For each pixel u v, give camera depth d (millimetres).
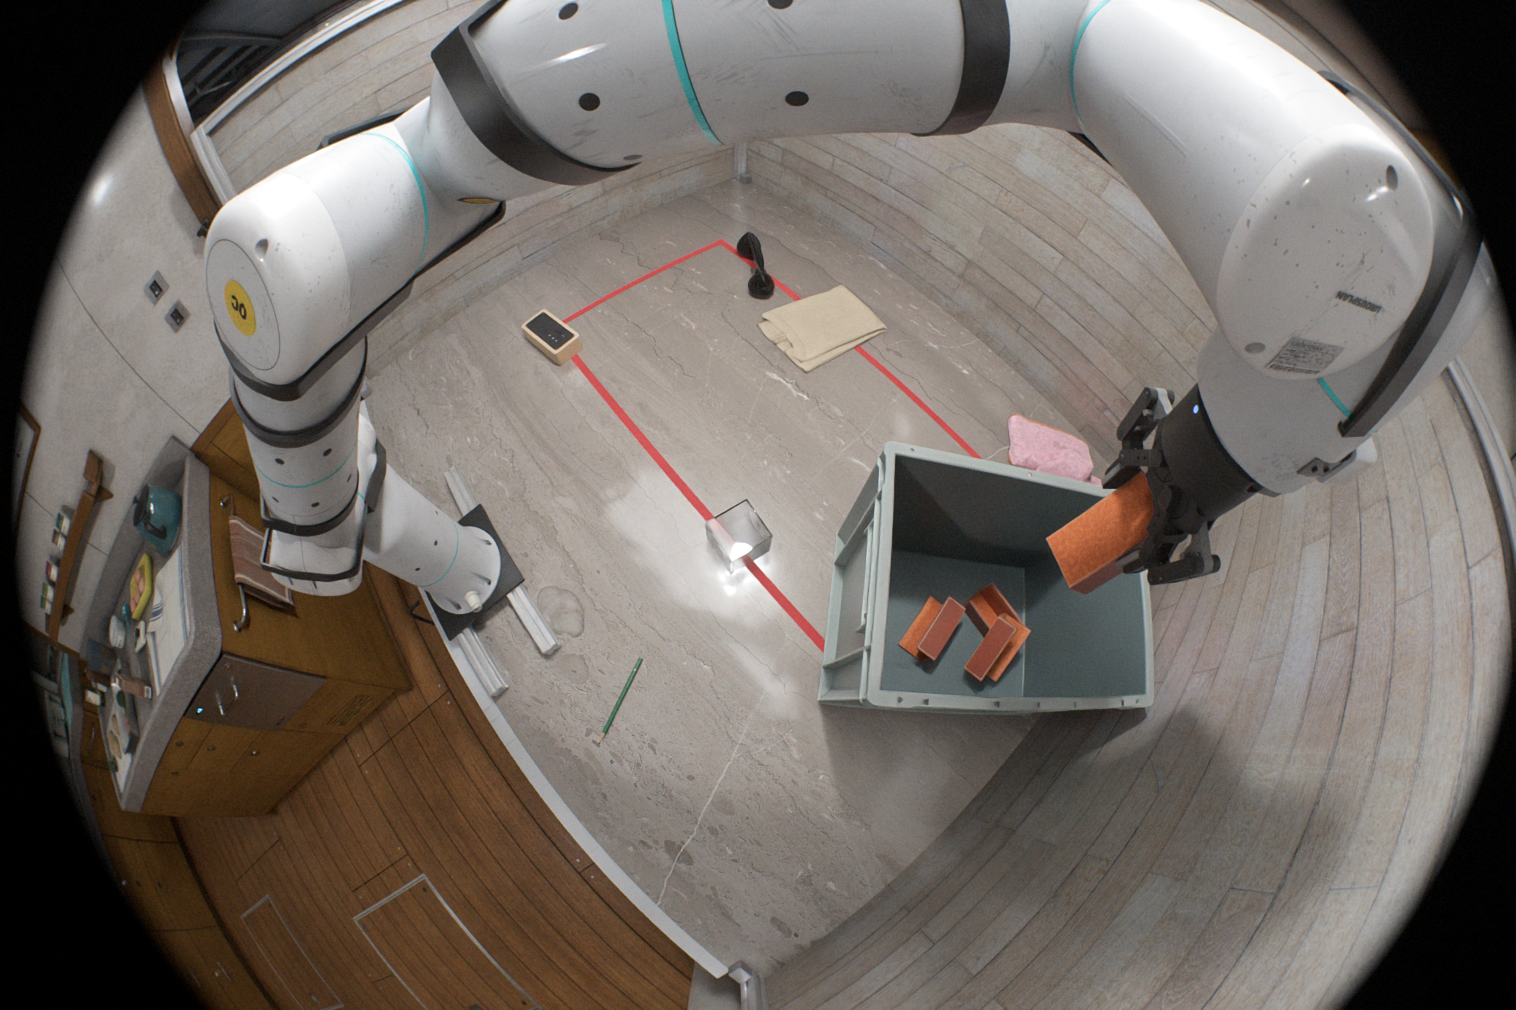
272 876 731
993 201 788
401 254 159
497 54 94
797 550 823
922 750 697
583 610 752
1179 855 234
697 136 143
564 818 611
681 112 126
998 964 286
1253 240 54
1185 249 87
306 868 833
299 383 145
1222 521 600
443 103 104
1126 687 485
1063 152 593
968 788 671
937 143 780
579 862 1116
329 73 300
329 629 976
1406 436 173
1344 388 80
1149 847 277
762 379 963
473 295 1003
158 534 394
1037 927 300
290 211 87
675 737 683
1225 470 173
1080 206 646
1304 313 58
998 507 626
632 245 1126
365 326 177
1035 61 100
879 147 892
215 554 579
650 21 92
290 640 762
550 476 844
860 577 644
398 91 455
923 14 84
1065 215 684
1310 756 167
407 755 1166
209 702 469
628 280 1066
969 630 771
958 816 647
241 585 607
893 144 860
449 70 90
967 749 699
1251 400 133
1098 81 87
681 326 1010
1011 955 286
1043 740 645
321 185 98
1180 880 208
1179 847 242
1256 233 52
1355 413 80
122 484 330
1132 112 78
